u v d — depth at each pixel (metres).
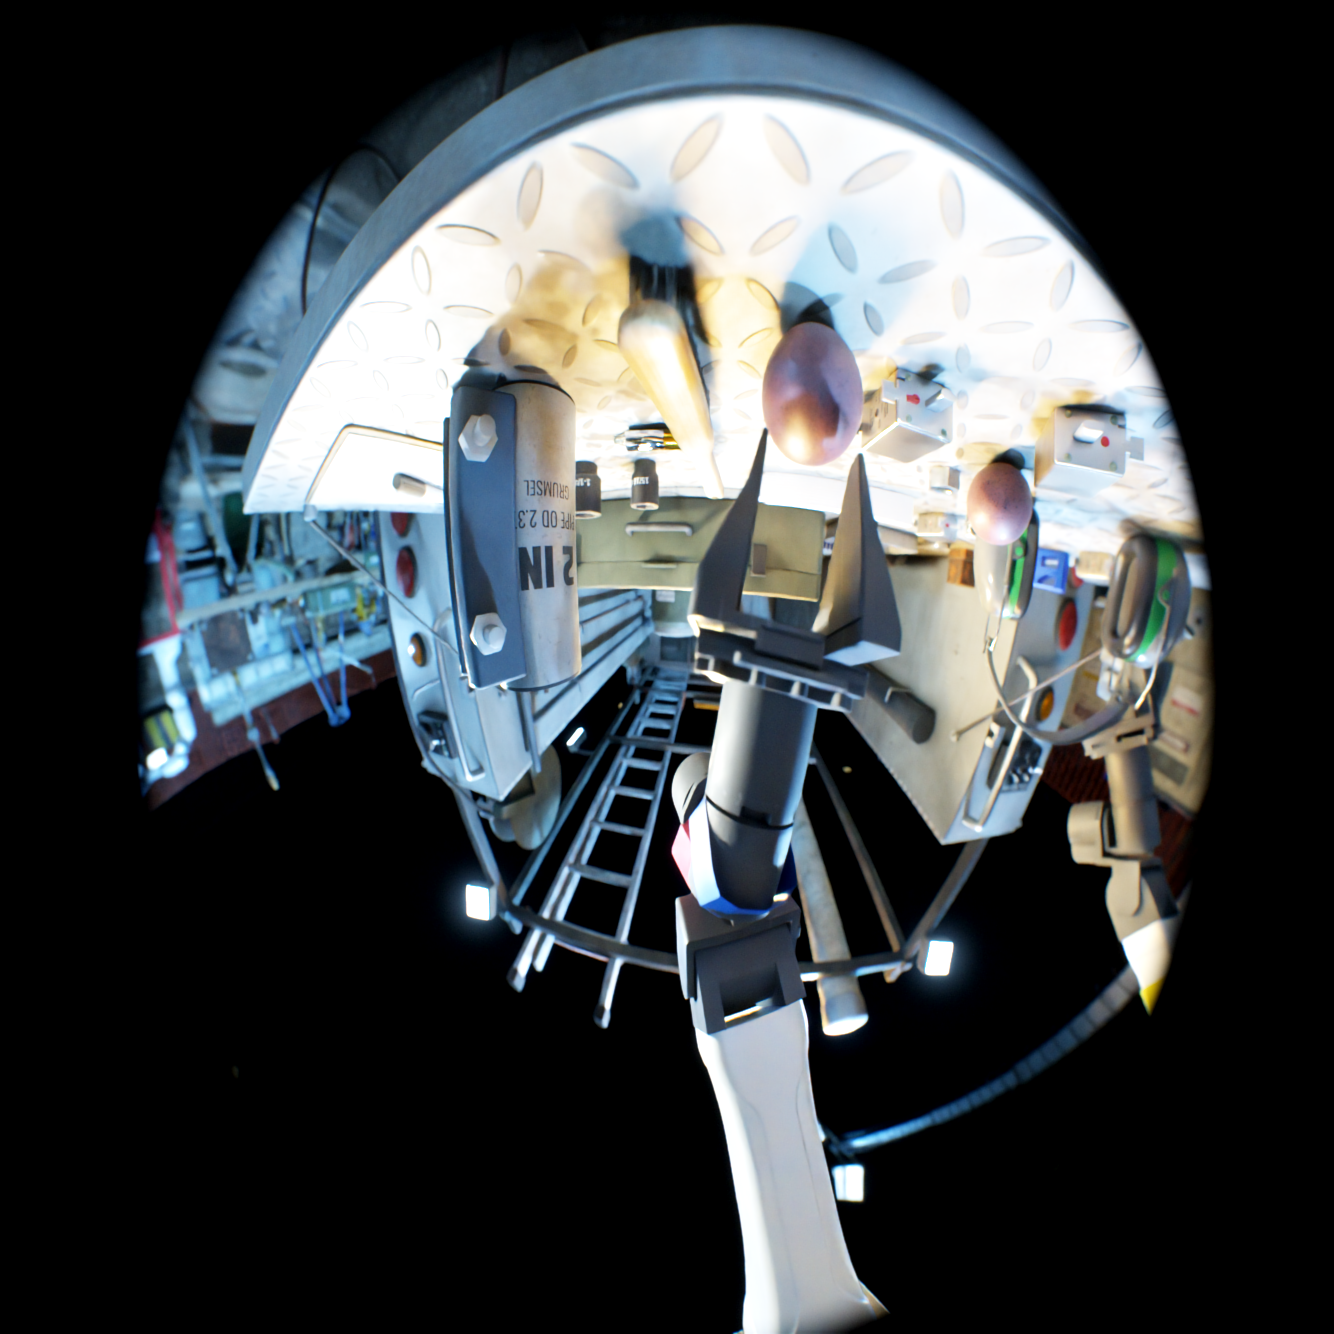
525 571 0.169
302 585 0.661
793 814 0.131
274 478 0.081
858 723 1.019
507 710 0.669
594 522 0.501
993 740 0.380
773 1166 0.059
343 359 0.052
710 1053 0.102
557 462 0.164
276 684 1.849
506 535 0.151
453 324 0.072
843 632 0.115
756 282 0.073
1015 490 0.103
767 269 0.066
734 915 0.124
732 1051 0.100
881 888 1.013
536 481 0.156
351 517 1.851
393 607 0.527
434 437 0.160
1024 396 0.058
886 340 0.080
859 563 0.098
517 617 0.170
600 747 2.069
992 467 0.116
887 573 0.094
